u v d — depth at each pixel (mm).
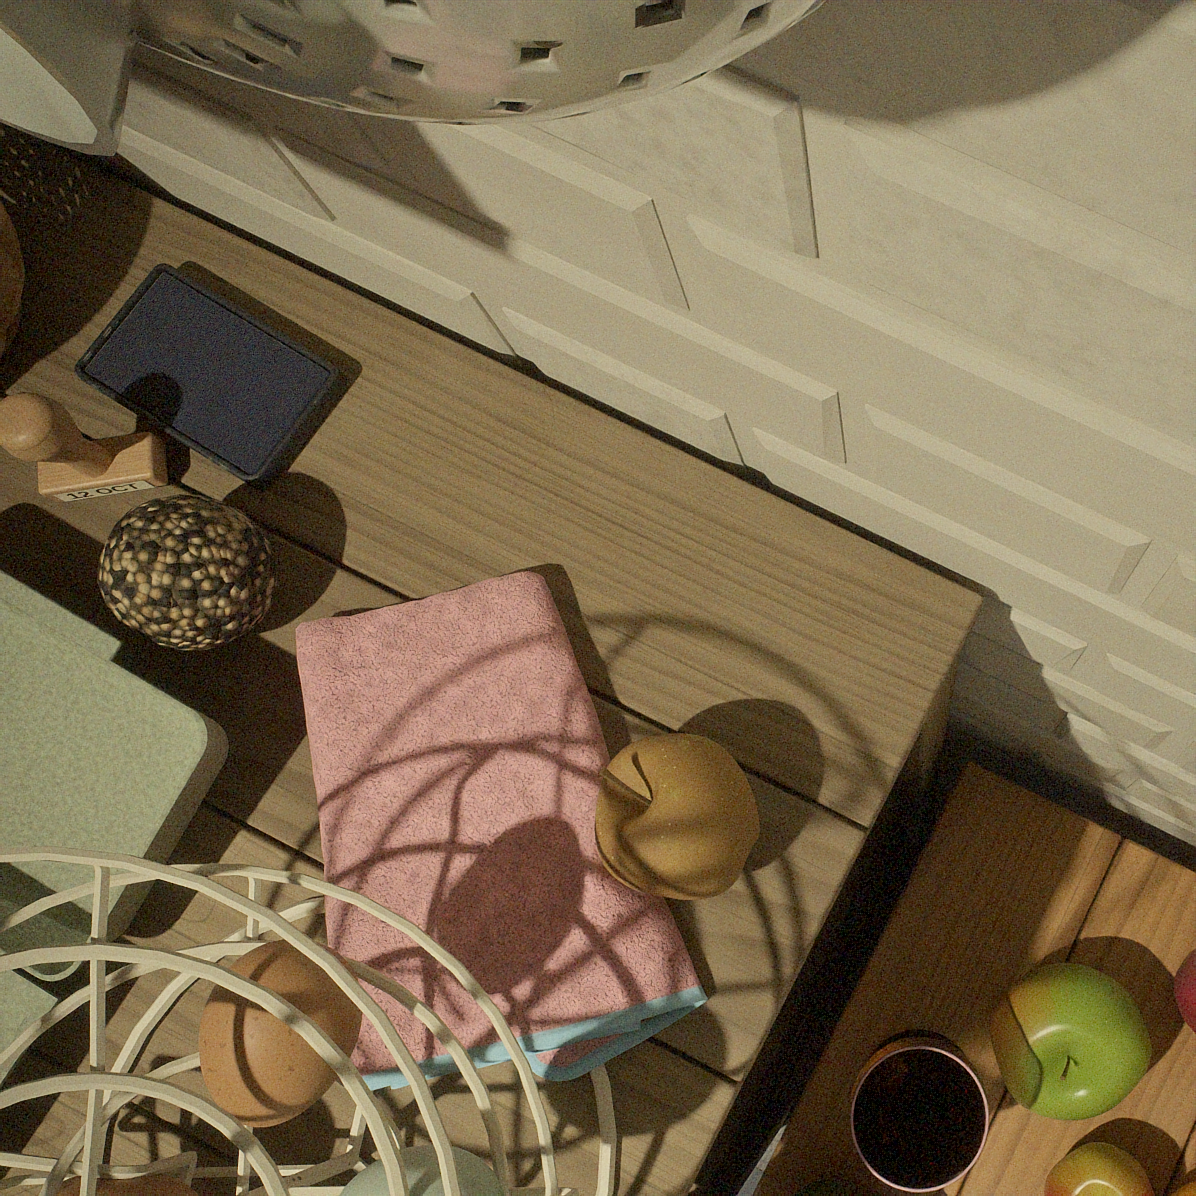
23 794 495
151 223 552
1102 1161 757
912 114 247
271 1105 369
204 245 550
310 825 500
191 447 519
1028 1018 756
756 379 431
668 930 484
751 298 368
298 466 530
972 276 296
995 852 848
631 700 512
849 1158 808
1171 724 602
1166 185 231
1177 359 287
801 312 360
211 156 483
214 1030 364
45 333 541
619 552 524
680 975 479
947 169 266
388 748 491
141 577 460
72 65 107
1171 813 815
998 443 381
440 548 524
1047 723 757
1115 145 227
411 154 391
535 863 481
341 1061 327
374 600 519
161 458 520
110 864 303
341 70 134
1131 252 263
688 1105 480
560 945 472
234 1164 476
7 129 560
